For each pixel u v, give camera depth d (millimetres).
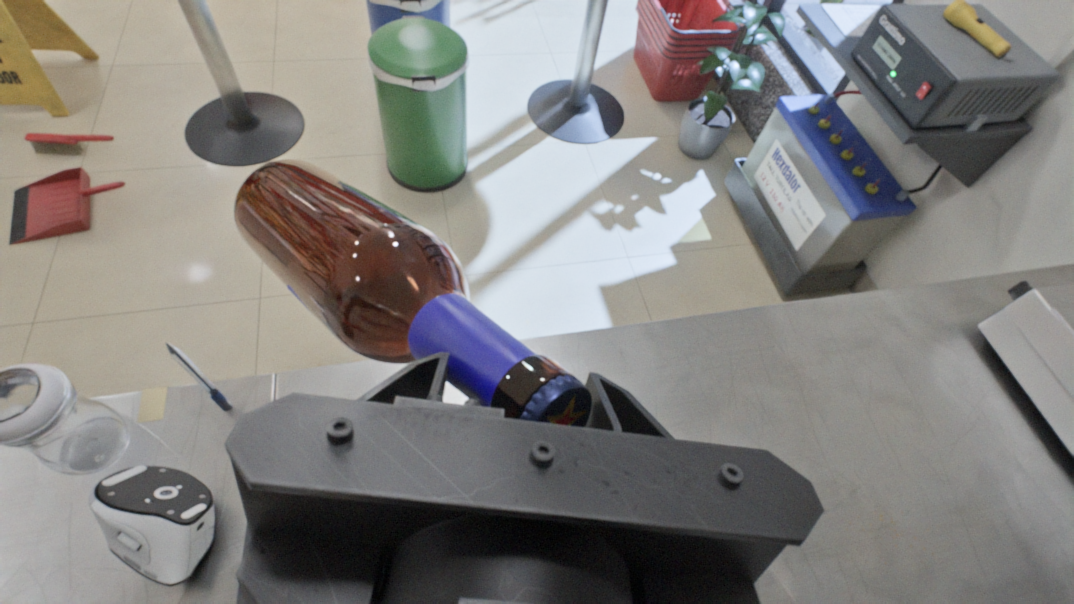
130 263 1662
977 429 653
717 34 2099
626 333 674
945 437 643
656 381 642
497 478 97
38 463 523
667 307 1786
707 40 2114
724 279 1876
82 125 1946
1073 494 621
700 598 119
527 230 1901
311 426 99
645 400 627
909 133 1228
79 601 468
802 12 1488
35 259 1635
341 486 91
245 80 2167
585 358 649
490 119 2197
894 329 722
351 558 113
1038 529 594
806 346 692
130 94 2056
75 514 503
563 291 1777
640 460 106
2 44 1781
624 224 1965
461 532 108
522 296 1749
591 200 2012
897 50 1239
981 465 628
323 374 603
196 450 545
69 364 1473
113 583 478
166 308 1593
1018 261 1363
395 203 1904
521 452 103
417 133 1724
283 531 114
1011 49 1215
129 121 1980
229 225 1778
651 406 624
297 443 96
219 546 502
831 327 712
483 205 1942
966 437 646
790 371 669
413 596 102
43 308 1552
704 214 2035
